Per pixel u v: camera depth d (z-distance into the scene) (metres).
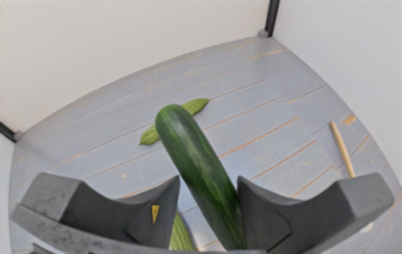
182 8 0.400
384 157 0.295
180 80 0.462
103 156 0.352
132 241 0.053
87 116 0.420
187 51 0.530
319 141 0.342
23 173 0.331
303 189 0.288
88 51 0.373
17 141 0.395
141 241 0.059
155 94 0.440
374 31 0.220
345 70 0.355
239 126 0.373
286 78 0.453
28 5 0.183
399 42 0.168
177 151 0.125
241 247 0.120
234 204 0.124
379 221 0.218
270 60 0.499
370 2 0.188
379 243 0.191
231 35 0.544
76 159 0.350
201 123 0.383
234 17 0.485
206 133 0.369
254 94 0.420
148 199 0.073
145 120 0.397
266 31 0.558
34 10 0.203
